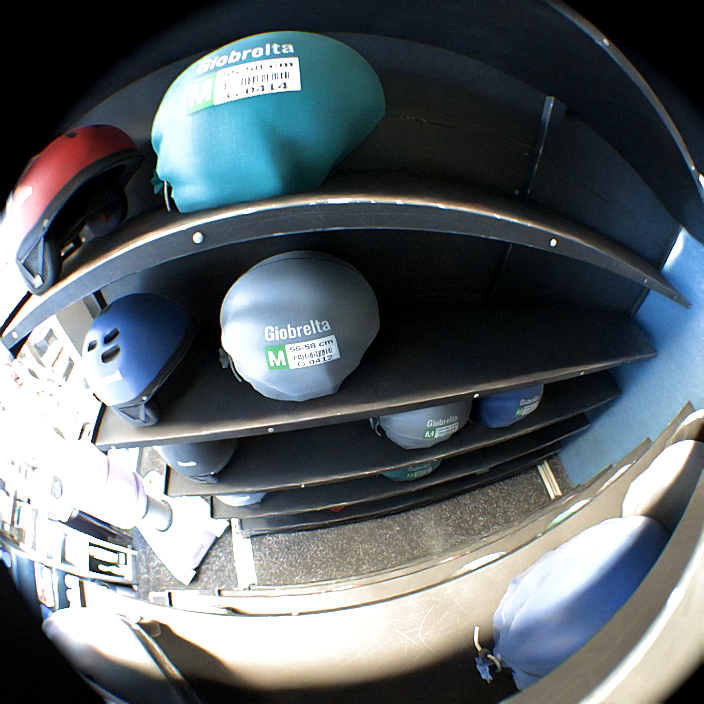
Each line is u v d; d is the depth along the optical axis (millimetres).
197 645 152
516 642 151
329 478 645
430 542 1317
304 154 157
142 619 130
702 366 578
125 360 245
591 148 314
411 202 188
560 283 689
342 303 325
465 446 744
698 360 600
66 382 683
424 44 157
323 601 446
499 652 165
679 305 666
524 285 668
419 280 587
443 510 1446
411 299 622
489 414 736
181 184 143
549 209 451
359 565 1201
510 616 192
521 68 155
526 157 360
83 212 137
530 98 238
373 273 543
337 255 486
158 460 1344
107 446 298
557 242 243
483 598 251
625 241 568
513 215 232
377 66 194
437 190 254
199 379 419
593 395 946
